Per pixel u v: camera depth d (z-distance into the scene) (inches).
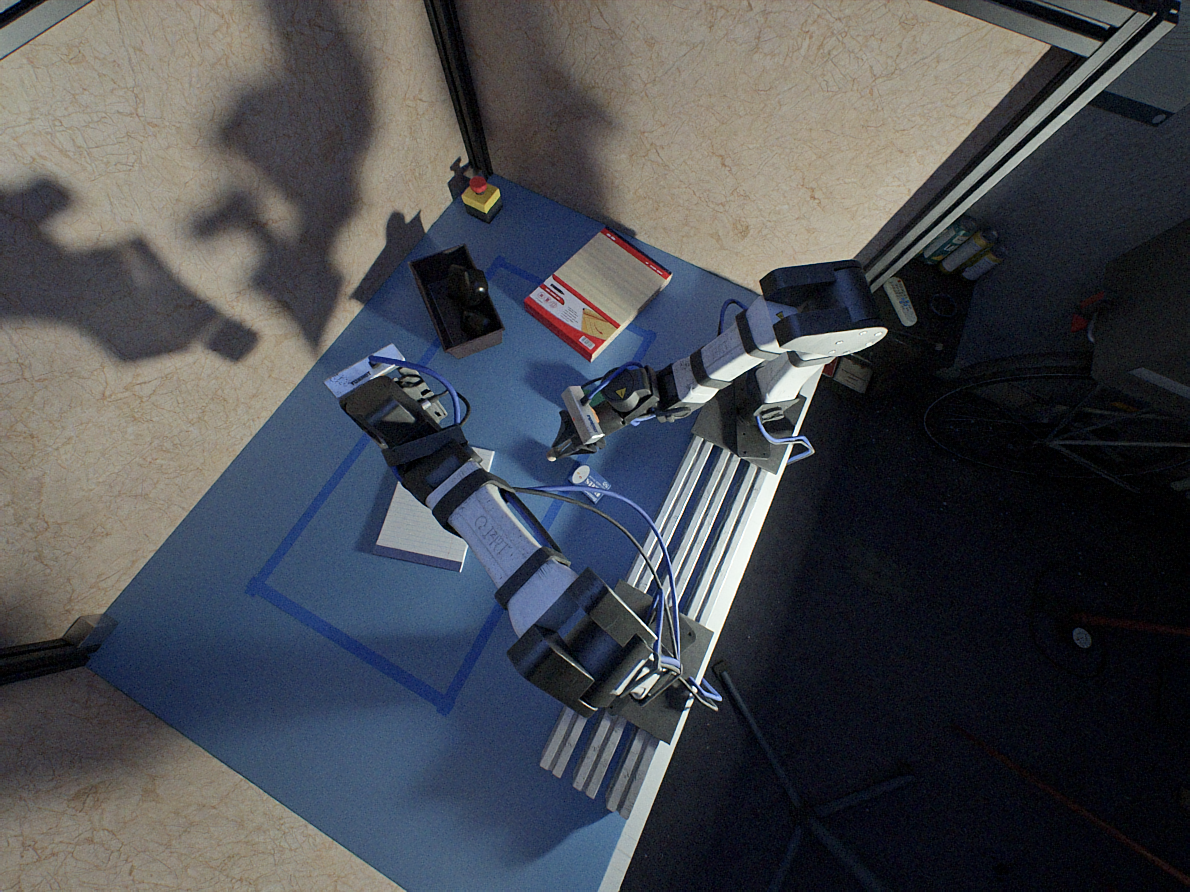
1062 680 56.08
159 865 18.95
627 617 12.53
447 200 38.63
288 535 29.49
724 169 28.94
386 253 34.95
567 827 25.05
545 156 35.67
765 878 48.20
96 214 18.49
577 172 35.49
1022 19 16.27
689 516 30.76
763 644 55.86
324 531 29.69
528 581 12.48
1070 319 51.94
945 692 55.01
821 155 25.22
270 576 28.63
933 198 24.13
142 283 21.12
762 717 53.21
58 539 23.13
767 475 32.50
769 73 22.93
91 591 26.11
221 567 28.67
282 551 29.15
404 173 32.71
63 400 20.49
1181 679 56.76
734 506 29.91
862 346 17.60
